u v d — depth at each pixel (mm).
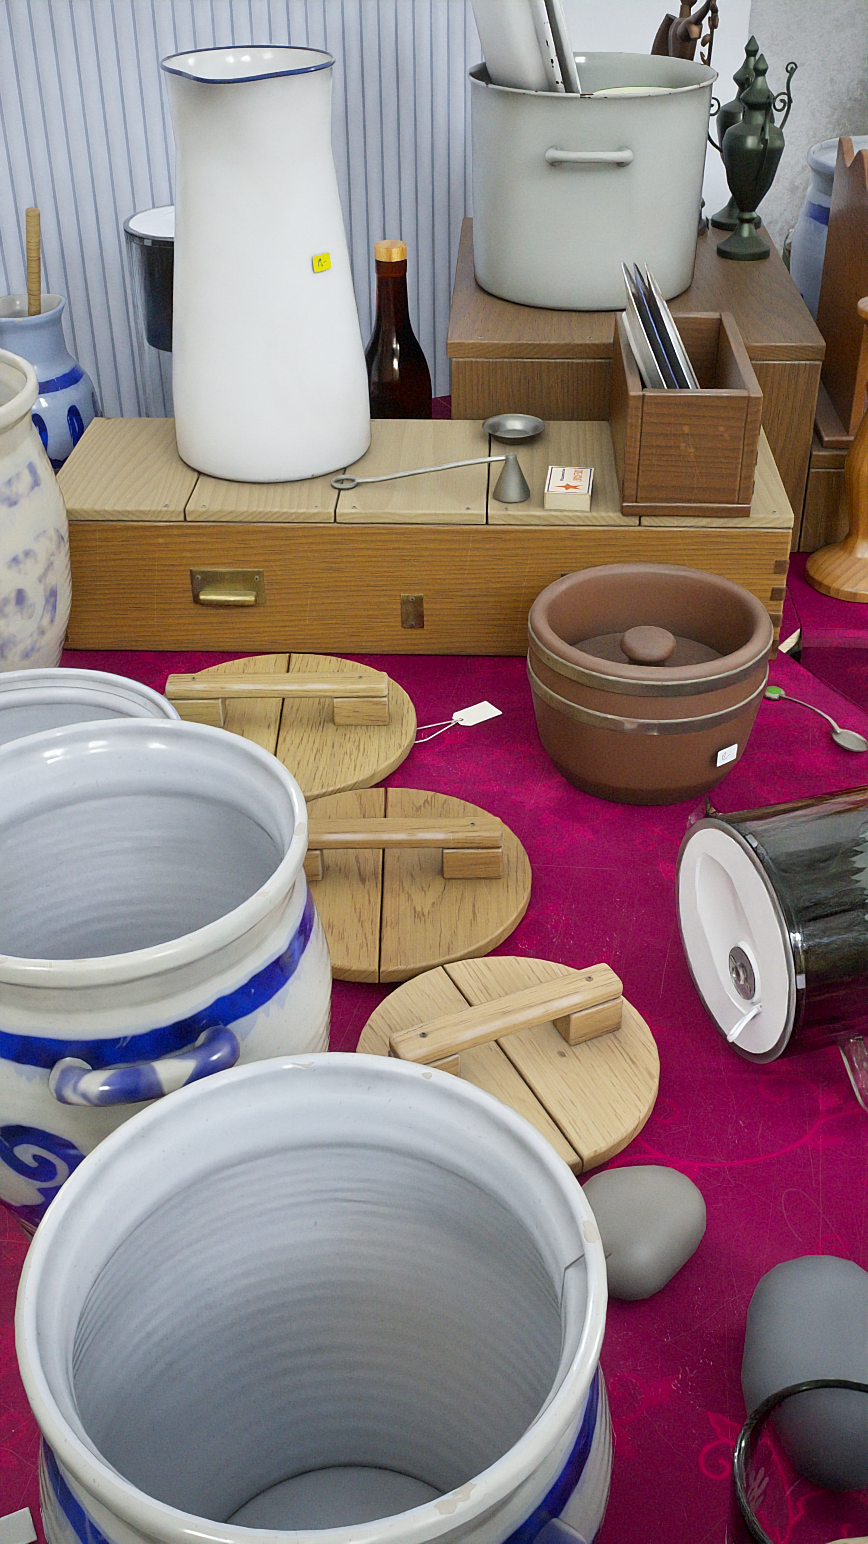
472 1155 546
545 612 1086
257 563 1234
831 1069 872
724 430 1149
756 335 1340
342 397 1239
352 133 1668
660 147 1326
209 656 1279
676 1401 696
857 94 2018
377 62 1642
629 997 924
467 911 961
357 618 1258
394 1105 557
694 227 1412
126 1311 573
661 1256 723
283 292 1176
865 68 2003
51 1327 476
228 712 1163
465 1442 633
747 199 1516
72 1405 457
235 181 1137
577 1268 491
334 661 1227
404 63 1653
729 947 871
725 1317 734
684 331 1299
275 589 1246
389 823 979
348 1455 655
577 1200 502
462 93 1697
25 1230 764
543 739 1110
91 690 1017
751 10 1891
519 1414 608
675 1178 752
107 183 1579
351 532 1215
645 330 1179
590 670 1025
